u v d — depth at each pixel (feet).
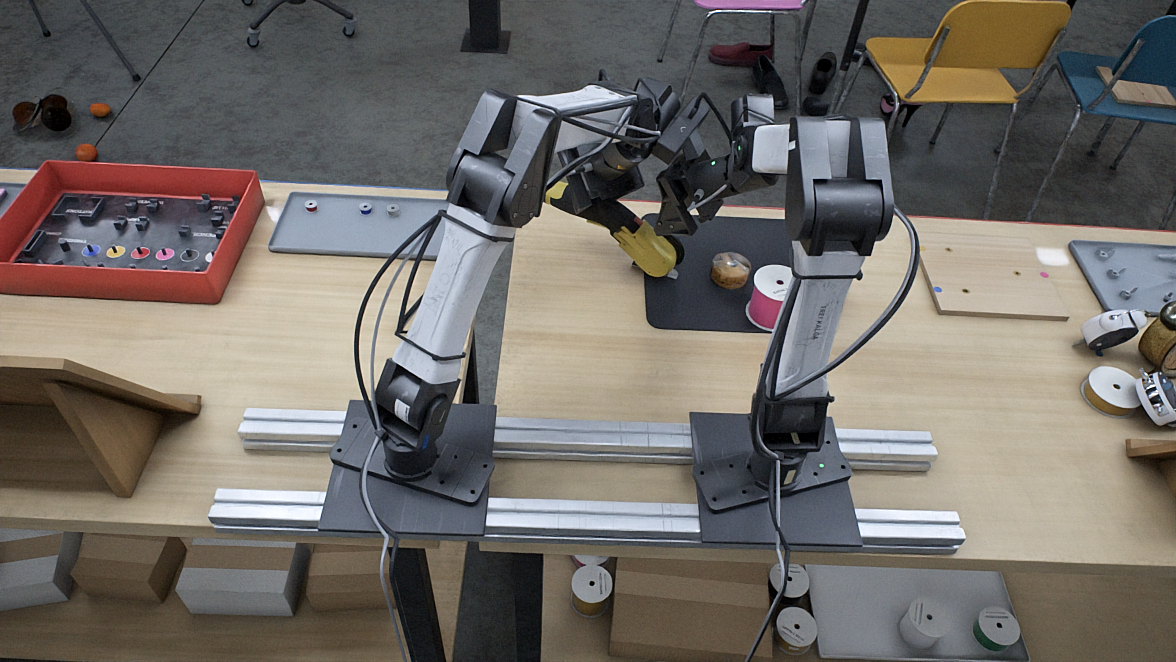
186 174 4.620
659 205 4.934
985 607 5.553
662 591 5.279
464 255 2.957
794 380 3.053
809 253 2.708
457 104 10.719
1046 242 4.900
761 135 3.265
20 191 4.690
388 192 4.879
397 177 9.602
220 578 5.069
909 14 13.249
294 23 11.954
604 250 4.631
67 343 3.960
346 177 9.551
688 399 3.935
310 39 11.663
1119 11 13.818
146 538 5.257
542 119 2.822
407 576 3.841
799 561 3.473
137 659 5.028
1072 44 12.875
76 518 3.337
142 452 3.490
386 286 4.343
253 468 3.545
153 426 3.575
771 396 3.053
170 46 11.343
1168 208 9.153
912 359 4.192
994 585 5.668
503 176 2.867
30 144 9.670
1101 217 9.832
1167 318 3.995
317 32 11.809
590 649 5.232
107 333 4.017
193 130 10.026
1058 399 4.062
